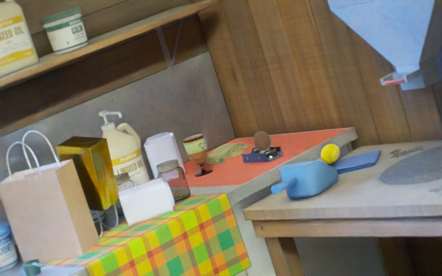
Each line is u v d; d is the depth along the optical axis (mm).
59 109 4284
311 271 4204
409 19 3615
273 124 4623
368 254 4390
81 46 4132
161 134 4410
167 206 3883
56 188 3672
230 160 4410
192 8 4384
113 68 4443
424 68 3687
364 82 4229
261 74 4576
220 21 4636
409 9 3597
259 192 4073
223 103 4764
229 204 3926
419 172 3730
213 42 4704
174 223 3781
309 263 4201
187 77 4656
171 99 4601
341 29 4219
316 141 4280
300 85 4451
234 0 4543
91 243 3764
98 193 3792
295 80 4461
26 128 4190
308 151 4174
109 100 4418
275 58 4495
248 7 4504
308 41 4349
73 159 3795
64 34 4106
